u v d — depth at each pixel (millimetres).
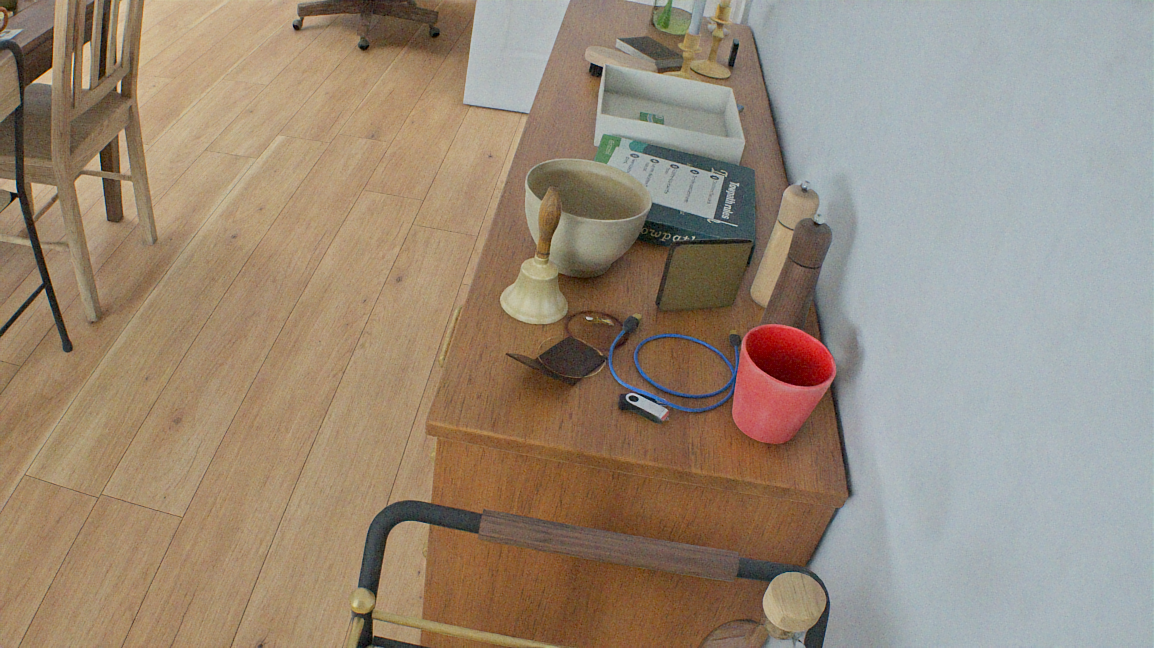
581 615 1141
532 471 1001
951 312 811
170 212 2623
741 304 1233
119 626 1514
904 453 861
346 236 2666
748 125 1734
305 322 2323
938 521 748
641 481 995
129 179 2362
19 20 1859
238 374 2125
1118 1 555
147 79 3349
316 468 1938
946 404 785
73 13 1724
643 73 1710
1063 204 622
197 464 1877
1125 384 504
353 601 737
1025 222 684
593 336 1124
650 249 1306
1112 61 563
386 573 1753
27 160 1906
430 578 1127
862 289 1091
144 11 3962
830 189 1315
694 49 1799
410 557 1796
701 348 1140
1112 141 557
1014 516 616
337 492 1896
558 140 1539
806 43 1623
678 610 1119
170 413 1979
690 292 1183
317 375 2173
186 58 3554
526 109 3514
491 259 1221
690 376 1093
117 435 1891
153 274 2371
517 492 1022
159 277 2365
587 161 1257
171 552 1680
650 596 1107
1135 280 510
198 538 1723
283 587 1676
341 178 2929
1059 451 572
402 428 2083
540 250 1104
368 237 2679
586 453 965
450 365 1038
